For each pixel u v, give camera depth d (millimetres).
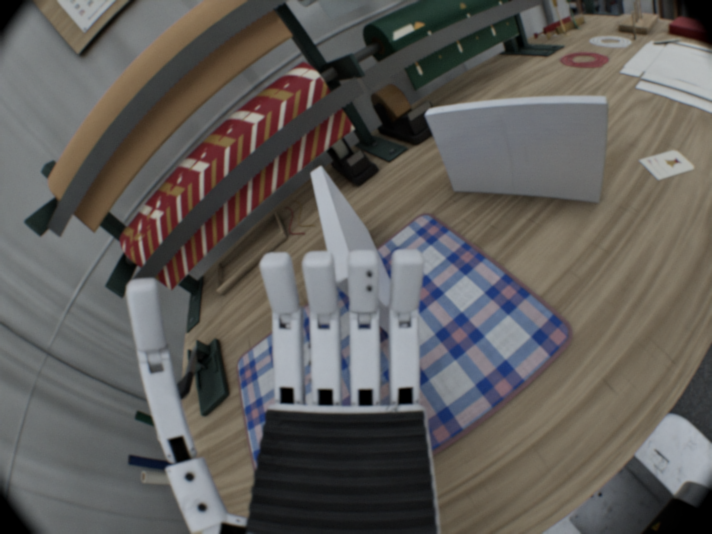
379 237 393
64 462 439
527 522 117
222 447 300
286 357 126
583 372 163
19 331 539
